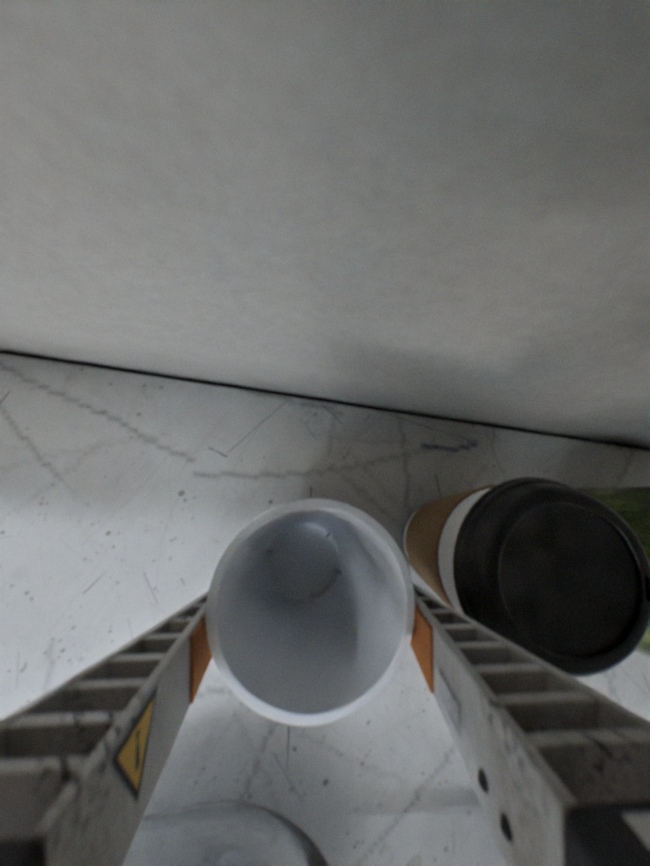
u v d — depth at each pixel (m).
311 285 0.112
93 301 0.139
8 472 0.198
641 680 0.217
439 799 0.192
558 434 0.247
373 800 0.188
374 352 0.154
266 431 0.220
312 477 0.218
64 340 0.185
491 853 0.190
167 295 0.128
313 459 0.220
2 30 0.056
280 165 0.073
